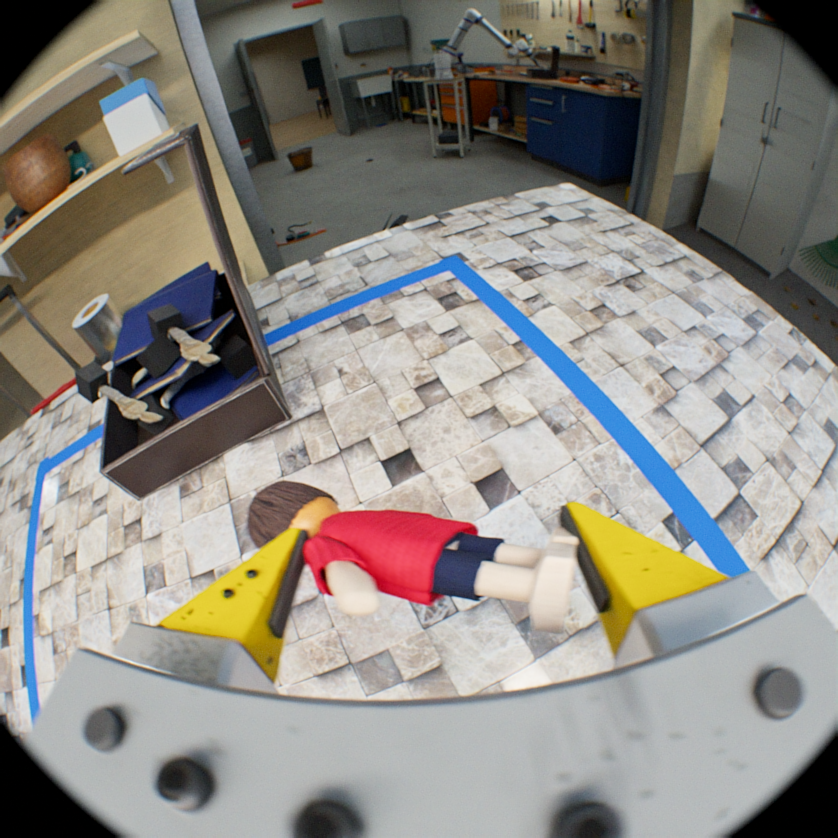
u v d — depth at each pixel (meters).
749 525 0.292
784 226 1.525
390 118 5.580
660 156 1.894
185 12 0.588
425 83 2.896
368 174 3.467
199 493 0.402
